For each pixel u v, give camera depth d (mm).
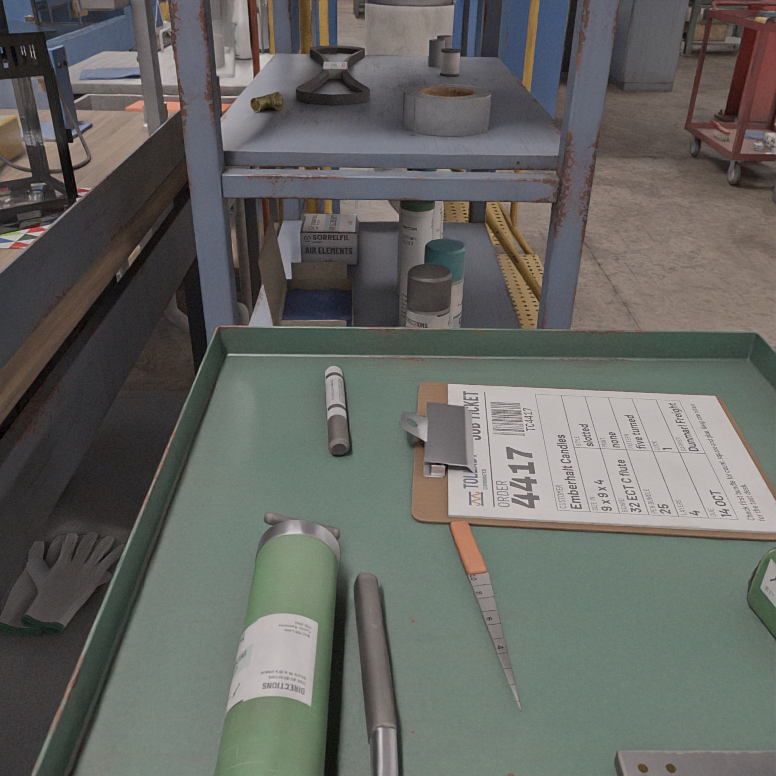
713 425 769
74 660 1234
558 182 971
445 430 734
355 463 713
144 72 1185
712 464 713
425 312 1131
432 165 994
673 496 671
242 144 1012
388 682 483
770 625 544
